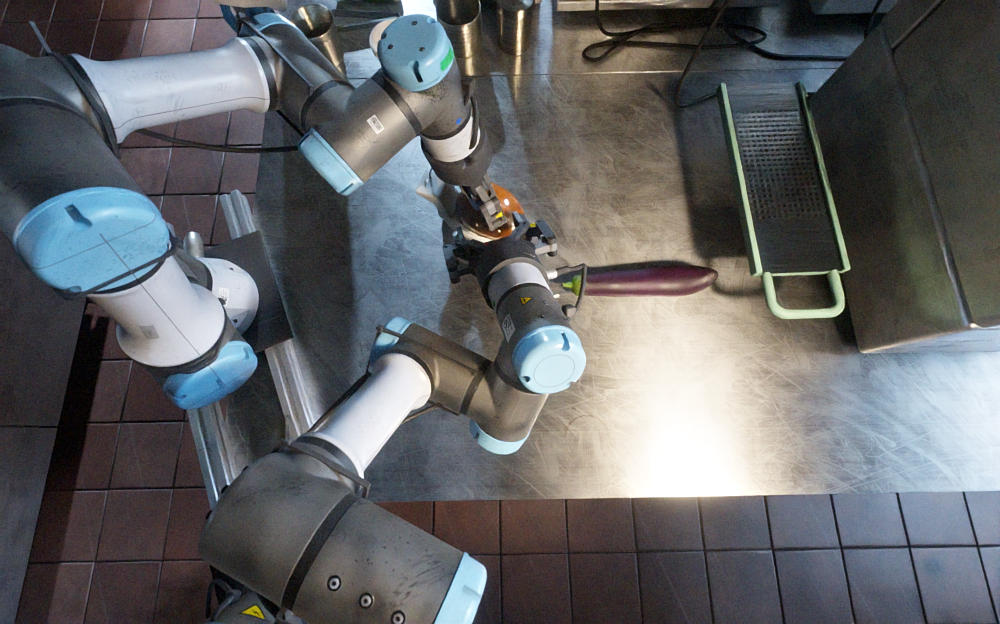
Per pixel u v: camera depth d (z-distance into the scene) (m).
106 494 1.452
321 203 0.767
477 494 0.647
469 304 0.719
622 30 0.853
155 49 1.896
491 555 1.400
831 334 0.702
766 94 0.700
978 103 0.497
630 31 0.844
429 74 0.394
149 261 0.321
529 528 1.415
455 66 0.418
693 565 1.385
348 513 0.297
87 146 0.298
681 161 0.781
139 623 1.357
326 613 0.271
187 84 0.376
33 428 1.302
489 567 1.389
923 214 0.564
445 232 0.751
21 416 1.270
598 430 0.668
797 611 1.350
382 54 0.394
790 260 0.631
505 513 1.426
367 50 0.847
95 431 1.501
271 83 0.416
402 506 1.435
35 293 1.316
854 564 1.380
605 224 0.752
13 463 1.247
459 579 0.284
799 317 0.613
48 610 1.368
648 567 1.384
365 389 0.409
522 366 0.399
